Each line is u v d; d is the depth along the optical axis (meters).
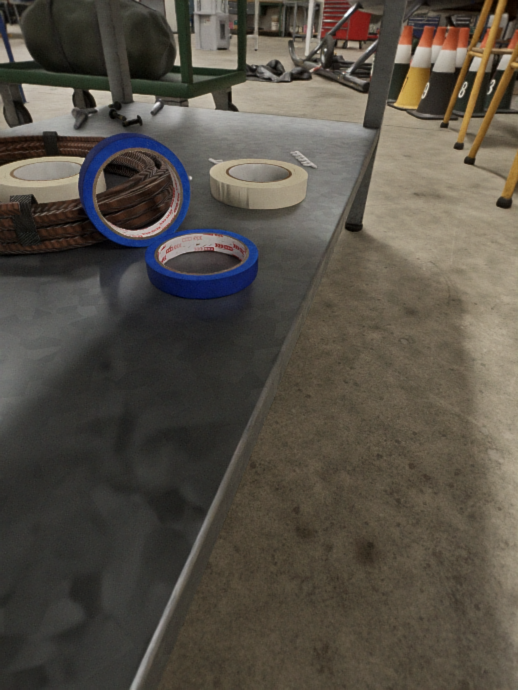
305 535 0.414
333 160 0.657
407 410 0.554
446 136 1.961
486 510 0.442
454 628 0.354
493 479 0.473
